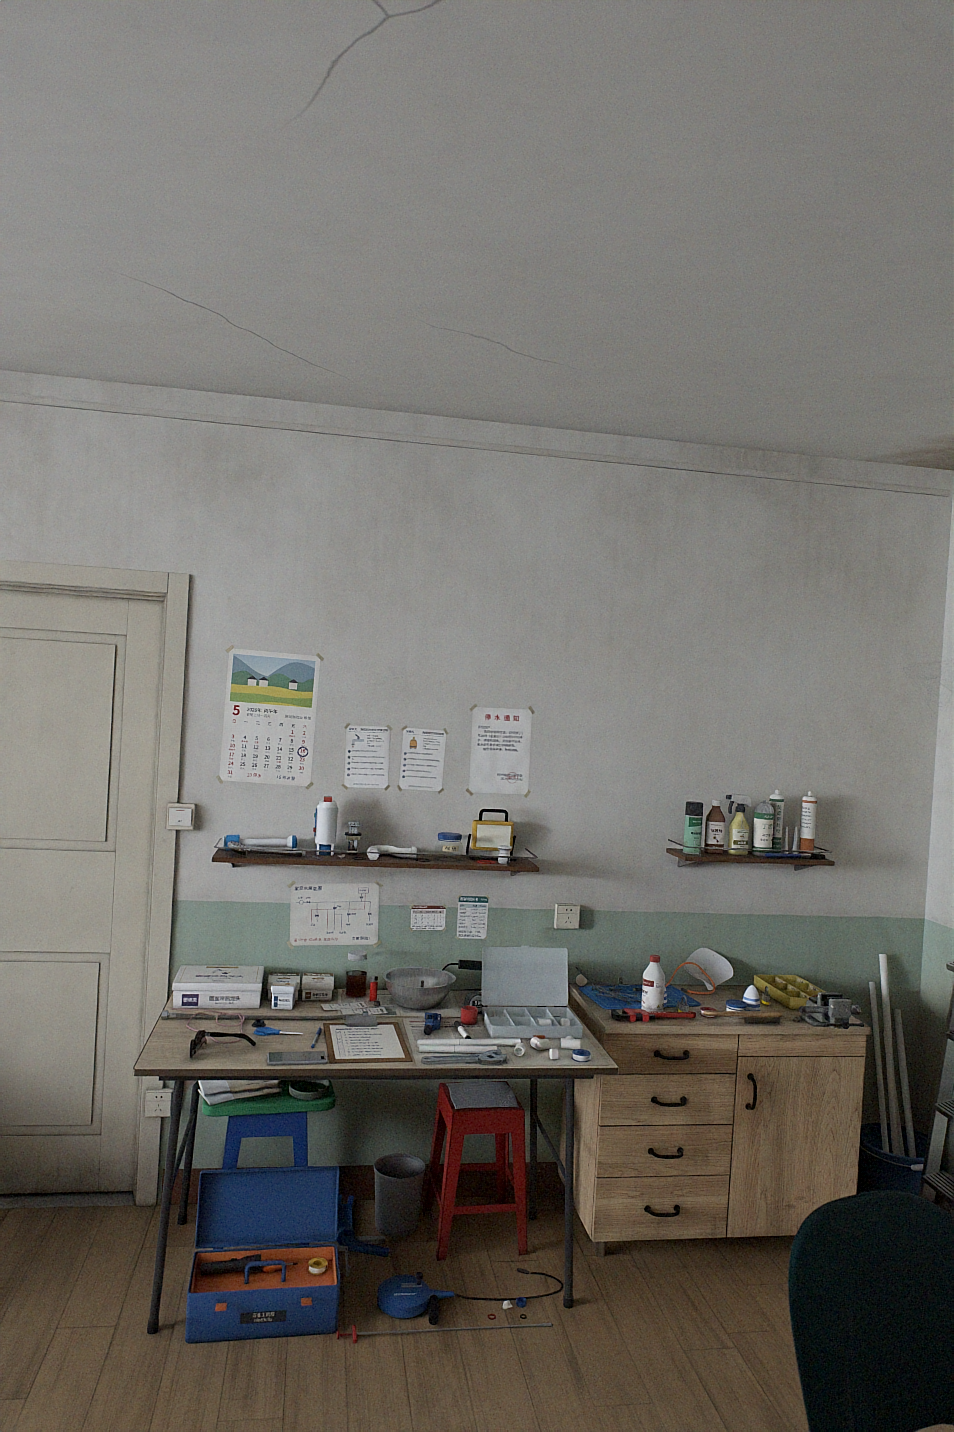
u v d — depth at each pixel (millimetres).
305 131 1652
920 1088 3537
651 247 1990
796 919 3485
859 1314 1506
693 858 3227
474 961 3162
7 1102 3149
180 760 3129
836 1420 1404
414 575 3234
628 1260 2989
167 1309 2625
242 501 3139
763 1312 2765
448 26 1377
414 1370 2441
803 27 1338
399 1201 3032
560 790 3333
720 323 2350
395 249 2063
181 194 1886
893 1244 1596
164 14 1386
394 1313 2631
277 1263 2620
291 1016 2867
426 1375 2425
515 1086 3336
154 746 3191
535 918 3331
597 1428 2279
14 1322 2536
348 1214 3150
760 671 3438
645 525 3356
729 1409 2367
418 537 3233
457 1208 2947
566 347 2561
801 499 3445
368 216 1929
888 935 3544
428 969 3196
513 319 2397
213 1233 2724
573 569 3320
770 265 2038
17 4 1382
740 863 3445
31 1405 2249
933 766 3555
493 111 1567
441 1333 2591
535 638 3305
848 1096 3058
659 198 1800
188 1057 2527
